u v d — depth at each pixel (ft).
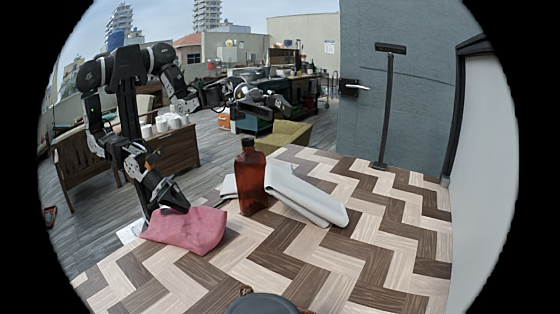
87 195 6.267
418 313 1.032
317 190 2.015
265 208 2.269
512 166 0.623
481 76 1.268
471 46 1.166
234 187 2.362
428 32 2.771
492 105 1.046
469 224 1.269
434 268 1.371
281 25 29.488
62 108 11.665
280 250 1.755
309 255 1.696
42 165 8.413
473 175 1.468
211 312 1.201
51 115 10.470
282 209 2.252
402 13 2.871
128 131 2.237
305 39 28.408
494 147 1.009
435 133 3.378
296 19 27.888
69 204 5.027
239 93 1.980
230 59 25.599
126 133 2.220
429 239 1.688
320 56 28.204
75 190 6.450
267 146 7.351
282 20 29.078
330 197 2.044
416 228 1.853
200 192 6.894
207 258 1.650
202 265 1.579
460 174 1.942
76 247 3.876
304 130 8.415
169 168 7.372
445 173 2.495
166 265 1.532
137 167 1.786
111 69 1.795
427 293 1.170
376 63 3.500
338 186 2.614
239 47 27.372
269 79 10.851
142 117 9.276
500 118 0.876
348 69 3.799
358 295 1.306
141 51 2.072
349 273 1.499
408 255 1.570
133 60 1.970
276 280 1.480
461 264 1.114
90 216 5.253
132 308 1.073
